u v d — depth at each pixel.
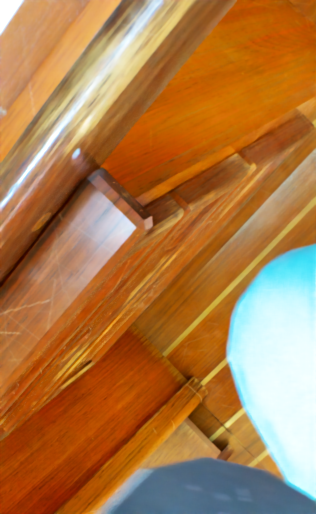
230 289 1.330
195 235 0.938
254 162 0.879
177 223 0.775
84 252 0.423
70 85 0.350
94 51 0.341
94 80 0.344
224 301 1.341
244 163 0.866
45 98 0.385
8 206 0.379
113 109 0.359
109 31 0.336
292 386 0.090
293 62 1.021
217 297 1.343
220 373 1.382
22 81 0.387
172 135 0.757
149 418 1.313
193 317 1.370
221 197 0.869
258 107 0.889
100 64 0.341
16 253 0.424
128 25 0.331
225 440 1.417
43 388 1.026
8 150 0.401
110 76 0.341
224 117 0.832
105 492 1.167
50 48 0.376
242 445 1.409
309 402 0.089
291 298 0.092
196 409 1.420
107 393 1.296
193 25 0.348
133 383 1.338
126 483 1.249
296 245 1.267
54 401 1.230
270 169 1.035
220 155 0.814
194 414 1.424
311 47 1.089
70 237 0.423
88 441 1.222
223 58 0.915
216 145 0.790
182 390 1.367
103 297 0.789
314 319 0.090
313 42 1.105
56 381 1.022
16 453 1.143
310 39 1.106
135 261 0.765
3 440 1.083
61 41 0.373
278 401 0.092
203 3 0.335
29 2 0.373
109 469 1.194
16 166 0.371
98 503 1.151
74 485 1.164
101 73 0.342
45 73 0.381
